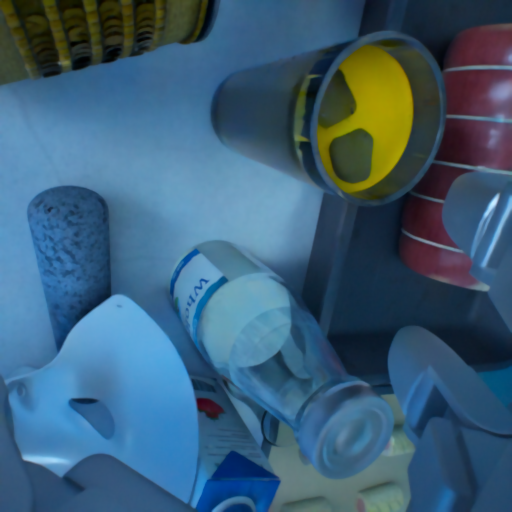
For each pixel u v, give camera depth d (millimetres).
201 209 330
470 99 321
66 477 51
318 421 182
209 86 303
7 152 267
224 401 349
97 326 276
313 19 318
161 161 307
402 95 213
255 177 339
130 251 318
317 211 373
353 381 193
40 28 165
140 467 288
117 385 300
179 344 360
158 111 295
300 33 317
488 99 313
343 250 318
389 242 415
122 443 299
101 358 293
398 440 479
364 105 205
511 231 111
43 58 181
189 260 315
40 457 309
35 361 316
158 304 341
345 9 325
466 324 495
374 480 523
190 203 325
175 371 285
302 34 318
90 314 266
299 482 469
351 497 515
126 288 326
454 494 97
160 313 344
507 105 308
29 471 51
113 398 301
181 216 325
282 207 358
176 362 281
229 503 267
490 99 313
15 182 274
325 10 319
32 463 52
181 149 310
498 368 450
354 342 415
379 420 193
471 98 321
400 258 427
